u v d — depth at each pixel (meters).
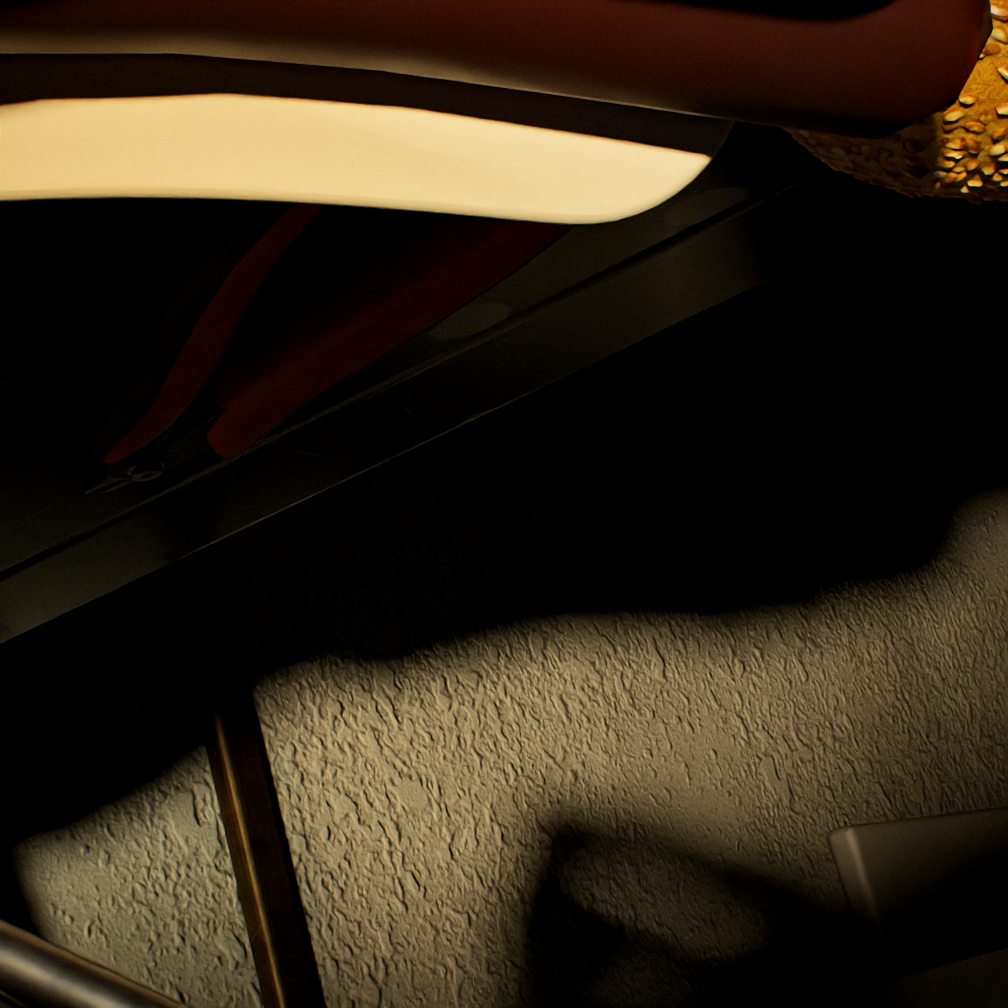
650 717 0.960
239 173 0.169
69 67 0.160
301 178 0.171
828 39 0.161
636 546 1.006
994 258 1.591
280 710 0.760
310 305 0.302
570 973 0.841
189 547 0.417
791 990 0.972
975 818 1.164
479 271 0.284
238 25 0.150
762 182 0.312
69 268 0.279
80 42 0.149
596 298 0.341
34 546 0.391
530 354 0.359
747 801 1.002
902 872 1.070
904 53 0.163
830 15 0.160
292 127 0.168
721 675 1.026
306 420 0.364
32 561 0.401
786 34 0.160
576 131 0.176
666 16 0.157
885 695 1.165
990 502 1.400
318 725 0.773
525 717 0.881
